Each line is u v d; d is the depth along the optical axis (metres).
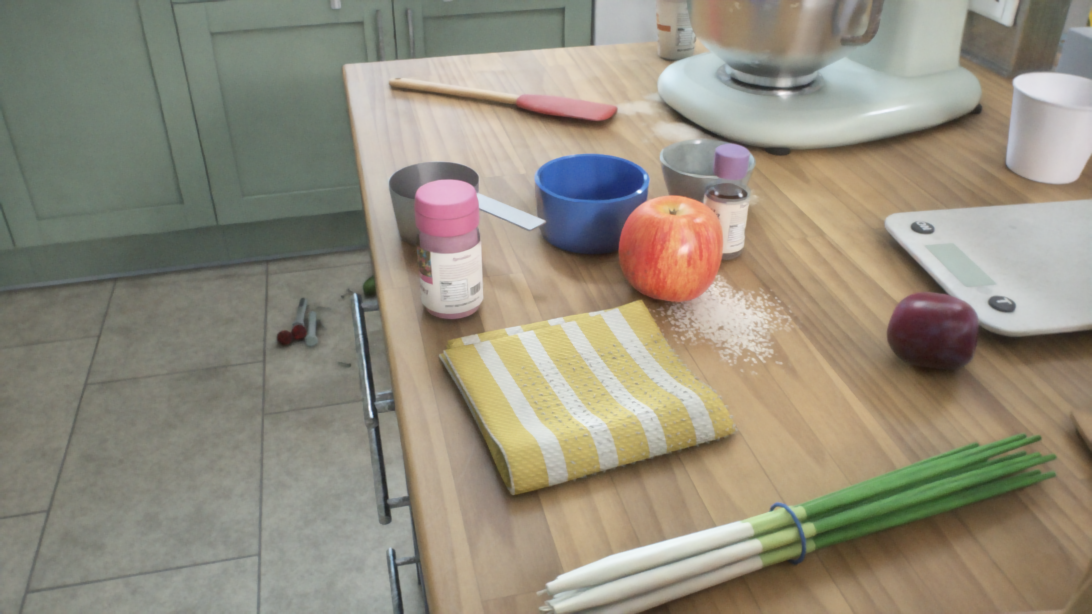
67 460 1.817
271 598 1.533
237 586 1.554
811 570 0.440
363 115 0.945
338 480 1.774
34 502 1.717
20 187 2.167
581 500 0.480
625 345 0.579
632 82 1.032
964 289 0.624
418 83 1.000
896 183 0.809
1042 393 0.556
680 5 1.054
